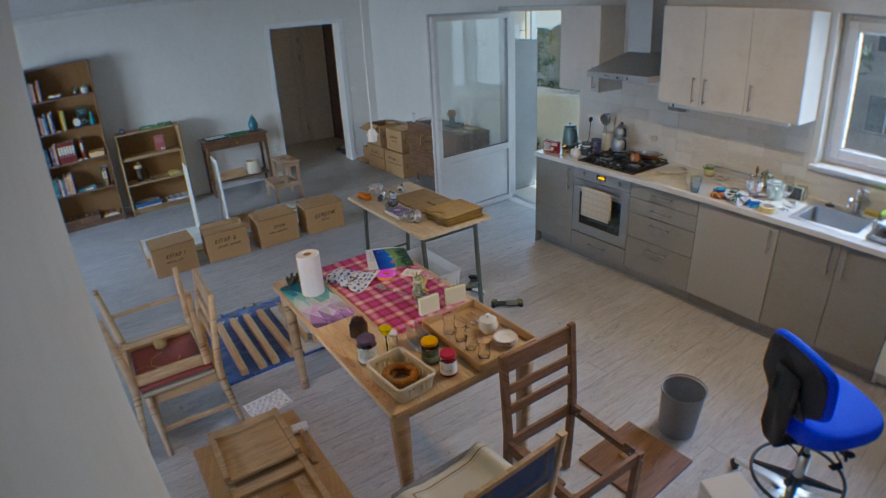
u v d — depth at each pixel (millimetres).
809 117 3308
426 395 2127
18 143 851
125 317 4234
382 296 2878
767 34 3211
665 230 4014
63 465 510
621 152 4655
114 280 4883
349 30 7759
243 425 2946
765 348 3476
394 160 7459
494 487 1573
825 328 3162
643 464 2635
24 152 900
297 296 2915
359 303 2819
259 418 2999
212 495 2561
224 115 7102
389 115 8192
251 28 6934
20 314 548
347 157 8600
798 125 3502
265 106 7399
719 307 3862
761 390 3094
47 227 966
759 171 3840
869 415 1909
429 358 2284
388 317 2680
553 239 5172
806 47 3034
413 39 7098
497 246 5214
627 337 3712
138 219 6452
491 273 4703
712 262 3747
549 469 1745
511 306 4179
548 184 4929
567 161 4613
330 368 3544
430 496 1974
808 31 2994
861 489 2330
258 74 7196
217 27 6672
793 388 1892
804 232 3106
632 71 4029
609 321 3912
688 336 3674
